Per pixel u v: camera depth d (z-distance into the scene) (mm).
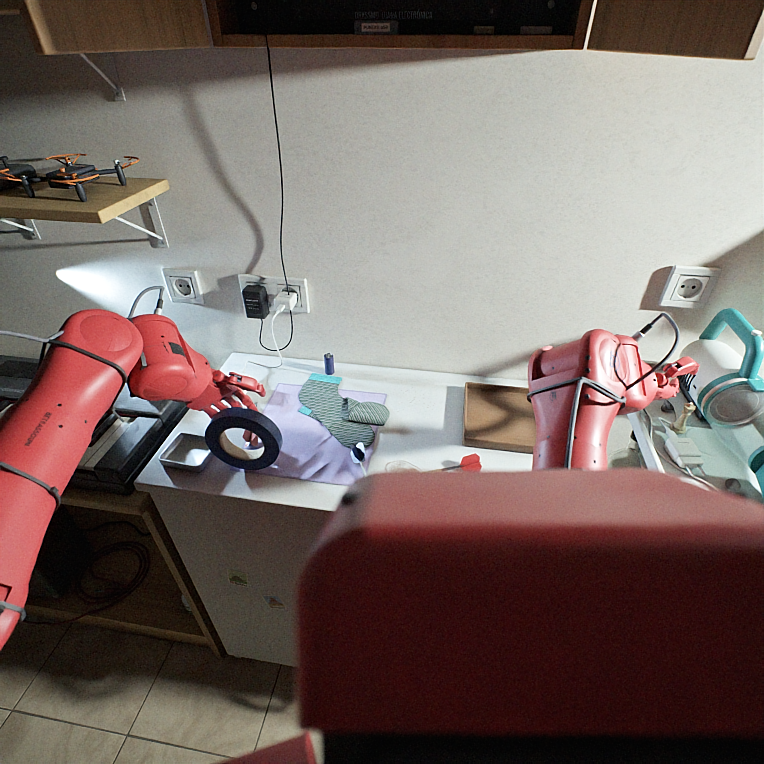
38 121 873
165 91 806
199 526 882
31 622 1294
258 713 1213
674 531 97
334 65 742
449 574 95
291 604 1017
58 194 813
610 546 95
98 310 542
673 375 662
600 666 94
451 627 95
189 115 823
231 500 791
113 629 1374
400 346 1050
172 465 828
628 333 940
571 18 639
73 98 838
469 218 853
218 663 1309
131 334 551
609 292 895
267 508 788
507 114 744
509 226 850
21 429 430
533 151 770
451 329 1001
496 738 107
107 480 854
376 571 96
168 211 941
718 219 787
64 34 499
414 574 95
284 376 1055
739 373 752
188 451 862
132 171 903
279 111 796
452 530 99
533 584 94
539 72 704
